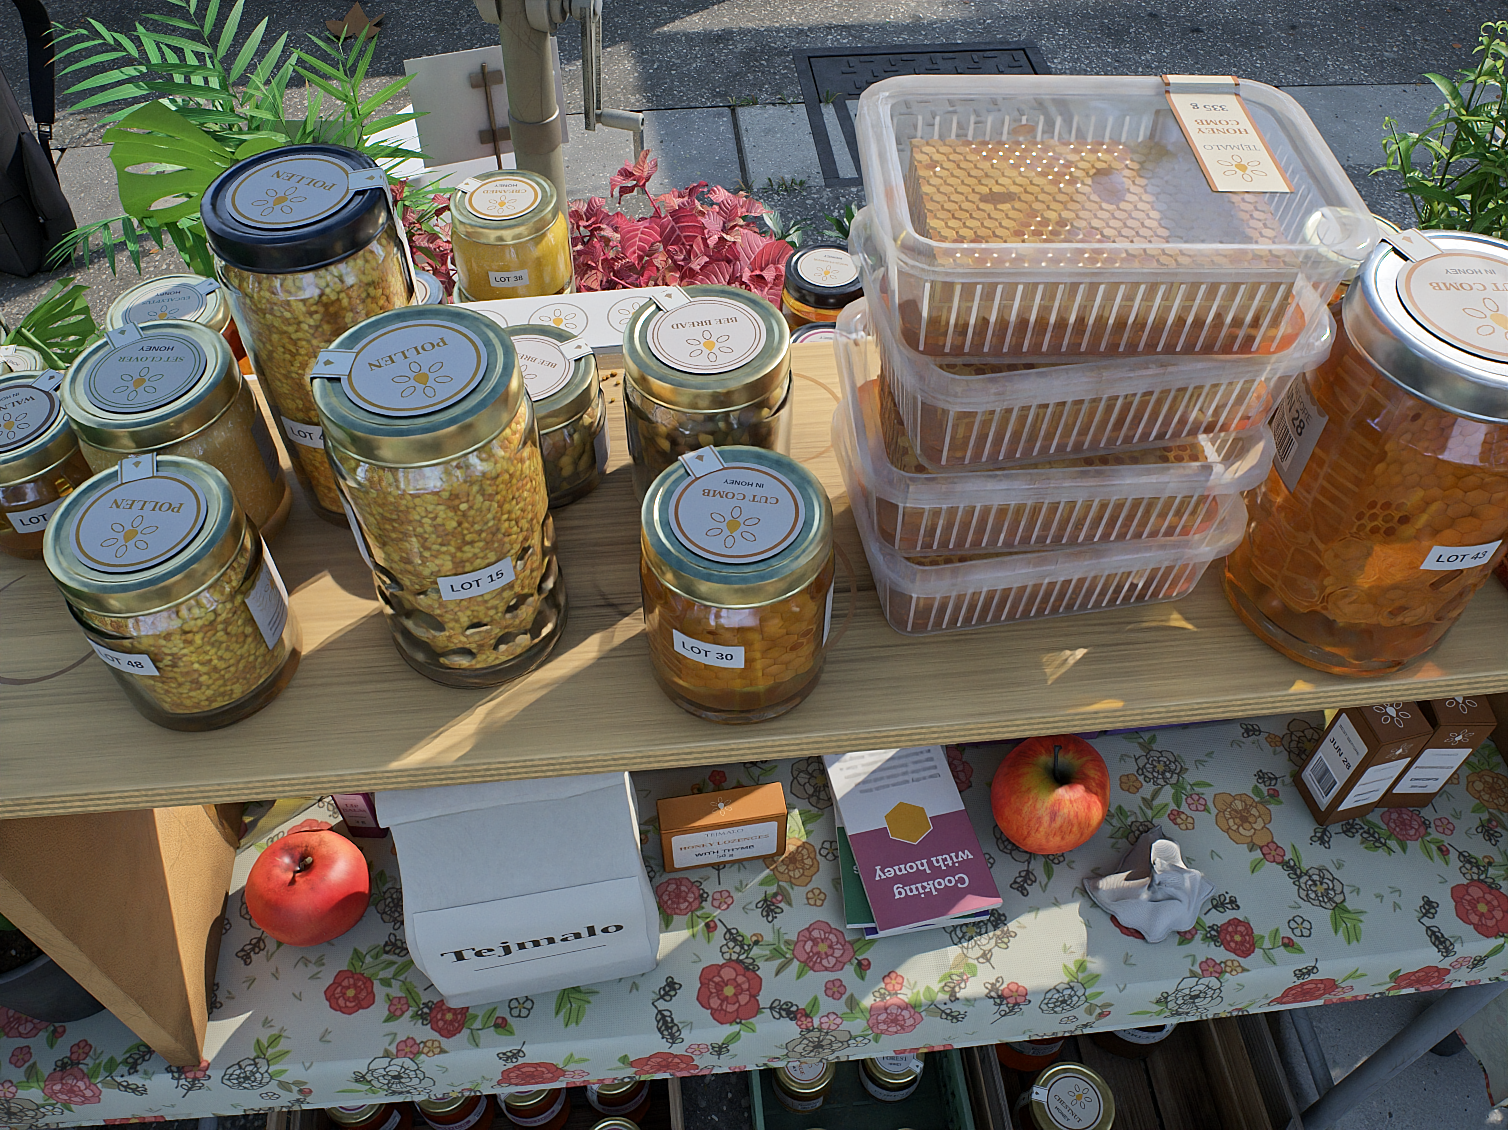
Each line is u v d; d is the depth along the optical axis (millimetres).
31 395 491
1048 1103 1207
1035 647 480
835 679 470
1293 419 428
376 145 1470
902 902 706
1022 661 476
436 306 404
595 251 1282
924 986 693
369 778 447
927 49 2903
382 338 394
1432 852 746
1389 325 378
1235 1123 1290
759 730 455
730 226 1236
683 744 452
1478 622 489
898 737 461
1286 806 767
